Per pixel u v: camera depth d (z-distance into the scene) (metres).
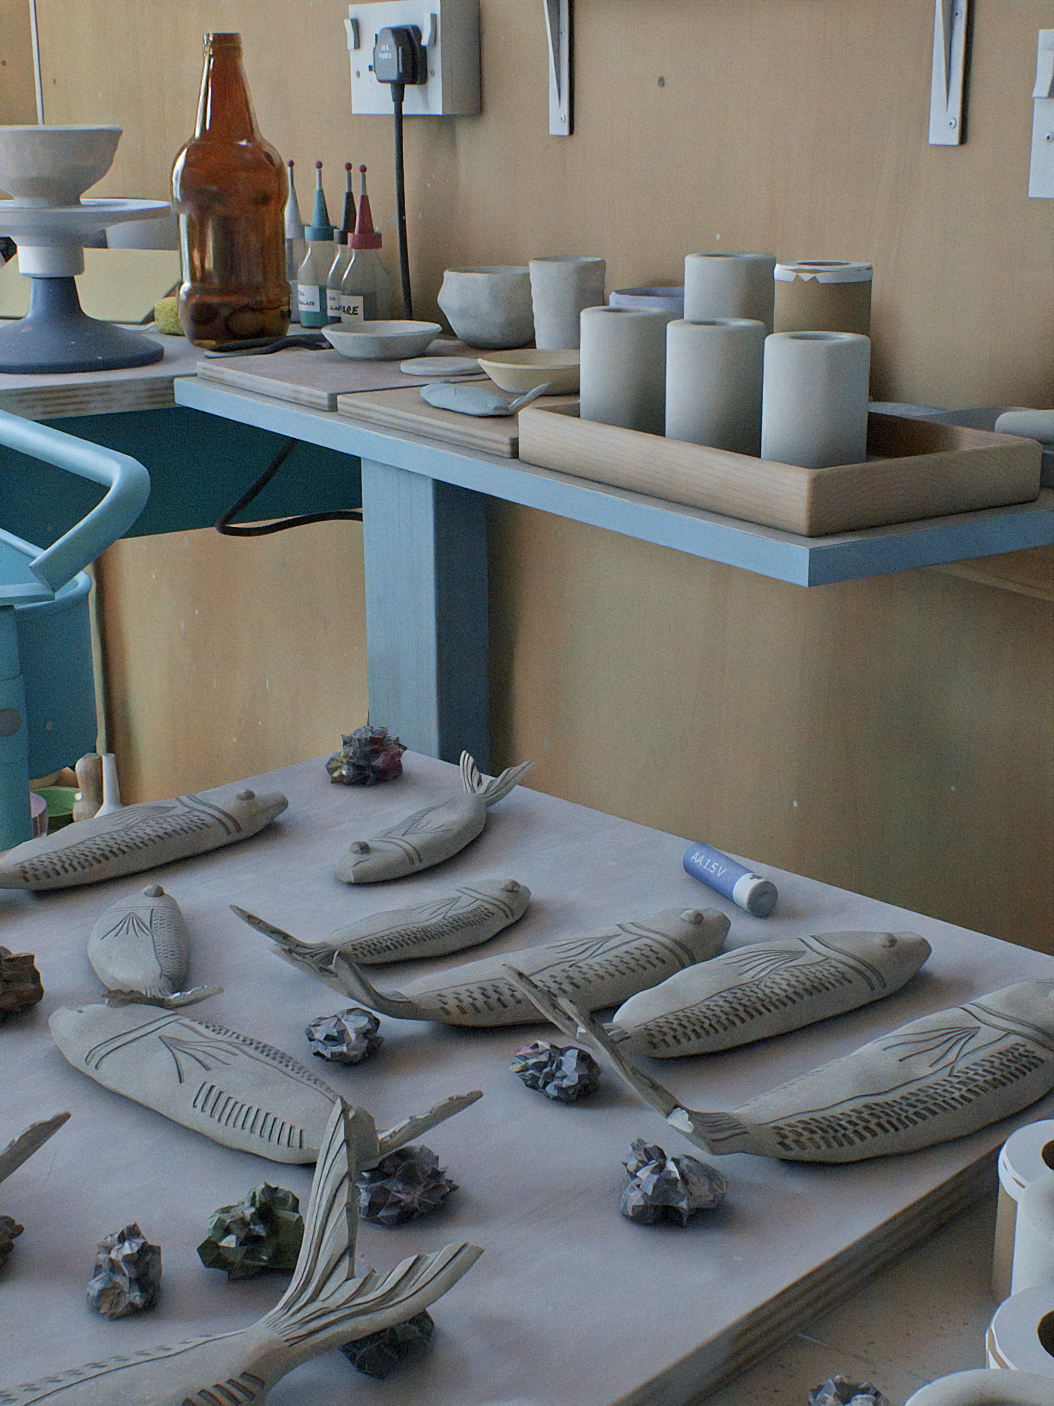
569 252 1.513
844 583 1.316
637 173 1.428
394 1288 0.492
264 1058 0.638
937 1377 0.532
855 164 1.243
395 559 1.216
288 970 0.738
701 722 1.473
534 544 1.622
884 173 1.223
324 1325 0.493
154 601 2.320
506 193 1.571
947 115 1.164
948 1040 0.645
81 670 1.002
